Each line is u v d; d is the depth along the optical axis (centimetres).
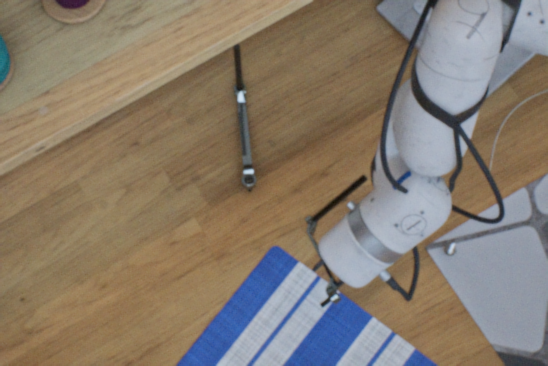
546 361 173.9
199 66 189.2
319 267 161.5
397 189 150.5
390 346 174.9
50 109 122.5
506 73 186.8
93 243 180.5
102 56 124.2
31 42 124.8
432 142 147.0
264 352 174.9
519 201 181.4
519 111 186.1
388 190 154.4
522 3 146.7
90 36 125.0
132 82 123.3
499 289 177.3
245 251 179.8
